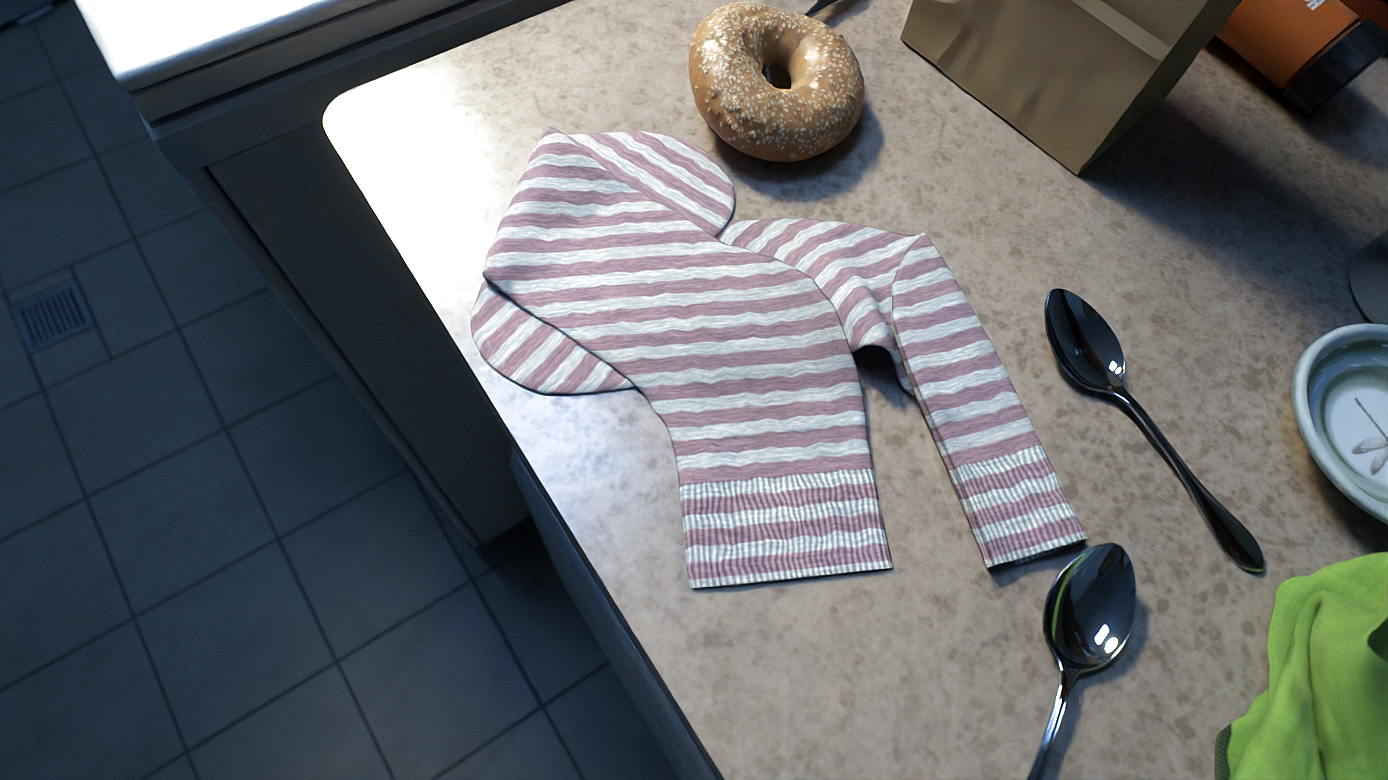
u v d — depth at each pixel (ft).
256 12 1.267
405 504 4.026
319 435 4.147
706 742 0.964
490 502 3.453
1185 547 1.102
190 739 3.537
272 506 3.982
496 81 1.371
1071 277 1.277
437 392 2.447
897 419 1.156
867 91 1.414
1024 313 1.243
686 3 1.476
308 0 1.285
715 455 1.107
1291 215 1.357
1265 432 1.183
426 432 2.612
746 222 1.275
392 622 3.791
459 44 1.480
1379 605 1.010
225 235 4.605
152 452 4.057
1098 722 1.001
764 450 1.115
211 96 1.303
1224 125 1.433
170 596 3.783
